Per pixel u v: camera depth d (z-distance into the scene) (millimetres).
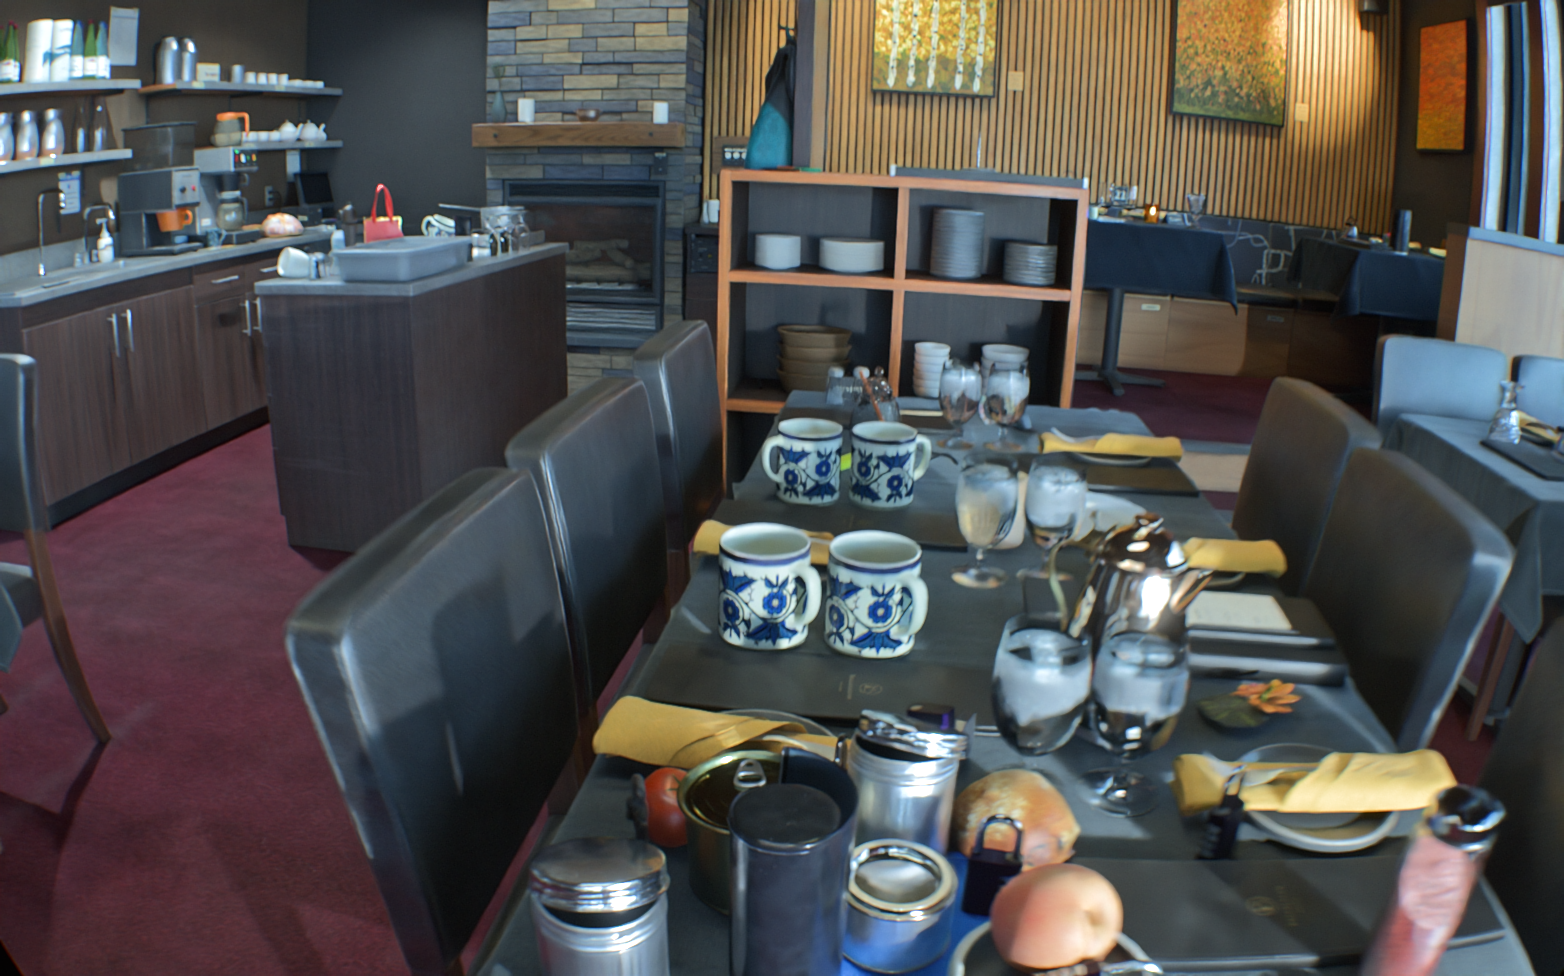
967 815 759
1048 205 3276
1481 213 4048
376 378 3028
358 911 1617
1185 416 4001
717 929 685
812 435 1546
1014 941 577
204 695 2258
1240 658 1049
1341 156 5019
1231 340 4866
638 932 558
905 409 2214
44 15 3248
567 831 786
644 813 663
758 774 744
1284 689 973
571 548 1253
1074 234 2971
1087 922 570
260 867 1686
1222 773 830
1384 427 2575
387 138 5641
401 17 5421
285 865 1705
